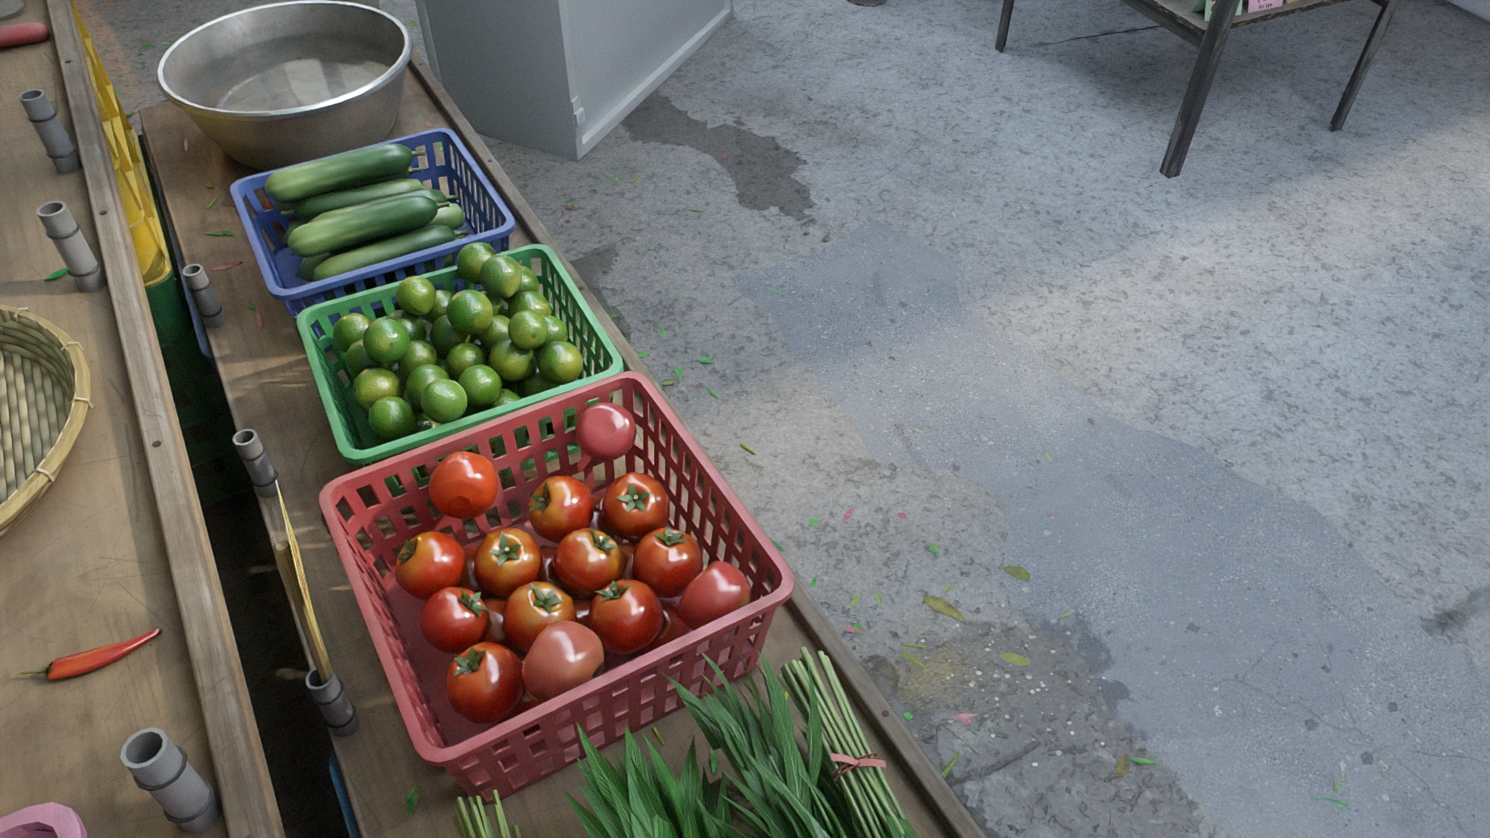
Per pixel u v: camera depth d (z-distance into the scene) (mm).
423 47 2557
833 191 2130
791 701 876
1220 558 1487
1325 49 2575
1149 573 1468
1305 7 2054
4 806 563
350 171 1214
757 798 652
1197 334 1828
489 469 896
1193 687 1344
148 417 741
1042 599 1438
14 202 956
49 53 1156
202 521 709
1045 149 2247
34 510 705
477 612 834
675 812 682
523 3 1999
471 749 711
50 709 602
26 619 645
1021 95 2408
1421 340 1820
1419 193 2137
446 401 937
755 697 705
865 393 1718
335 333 1041
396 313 1043
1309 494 1574
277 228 1338
